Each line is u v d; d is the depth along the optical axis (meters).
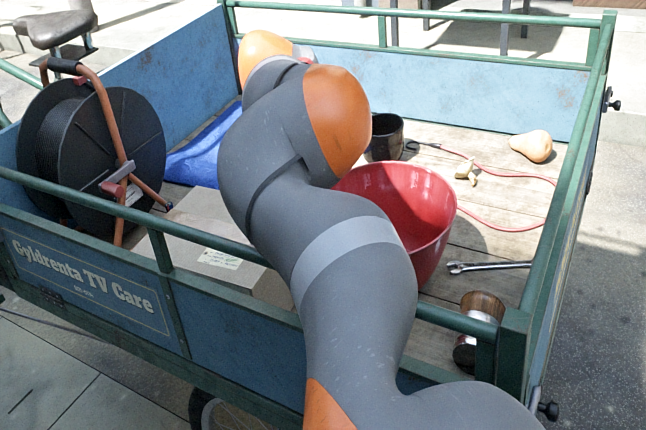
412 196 1.154
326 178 0.690
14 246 1.192
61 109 1.214
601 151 2.495
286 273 0.600
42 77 1.223
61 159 1.106
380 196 1.177
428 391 0.475
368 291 0.518
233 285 0.958
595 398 1.563
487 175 1.349
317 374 0.494
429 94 1.545
